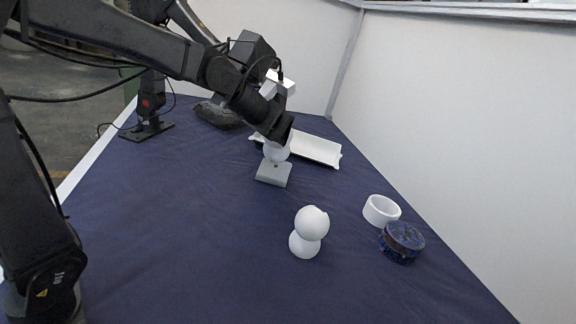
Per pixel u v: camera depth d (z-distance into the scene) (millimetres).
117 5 3498
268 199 705
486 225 634
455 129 733
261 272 503
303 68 1327
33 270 279
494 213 619
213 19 1110
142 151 752
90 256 446
